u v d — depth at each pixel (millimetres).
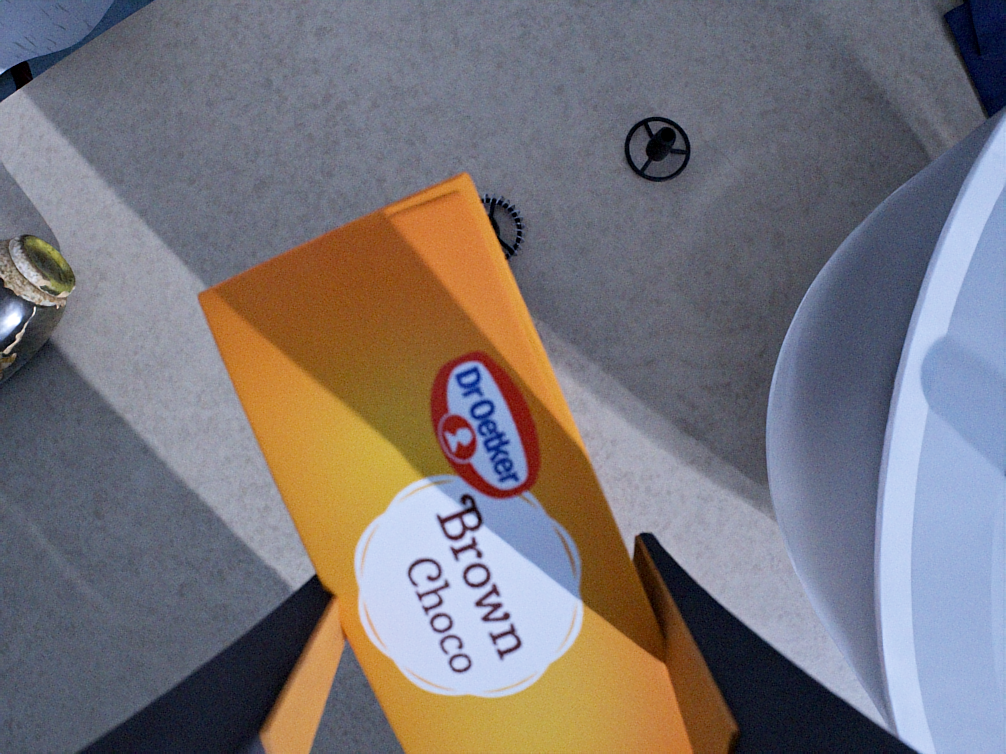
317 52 278
